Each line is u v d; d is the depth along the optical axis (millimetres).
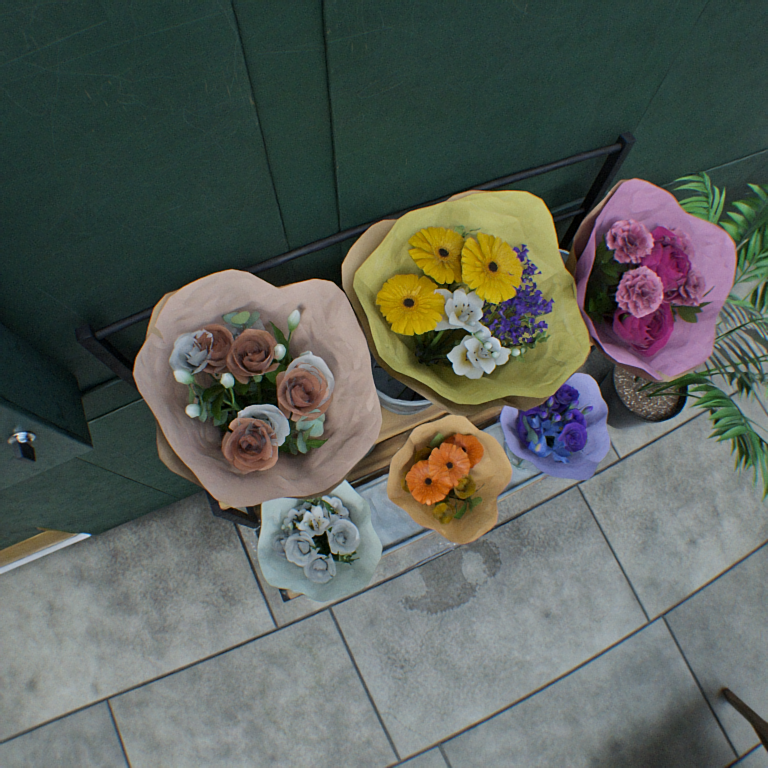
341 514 1032
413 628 1513
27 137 387
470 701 1437
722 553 1598
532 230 684
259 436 562
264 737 1386
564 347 659
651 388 1596
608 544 1616
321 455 633
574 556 1597
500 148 707
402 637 1503
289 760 1365
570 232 1007
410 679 1459
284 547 986
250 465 562
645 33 592
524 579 1570
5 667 1418
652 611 1533
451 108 593
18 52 327
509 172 773
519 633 1511
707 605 1538
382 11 434
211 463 580
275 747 1377
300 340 697
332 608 1531
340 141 570
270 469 621
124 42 358
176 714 1399
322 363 609
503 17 492
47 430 594
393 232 622
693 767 1361
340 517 1031
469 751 1384
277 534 1024
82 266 555
